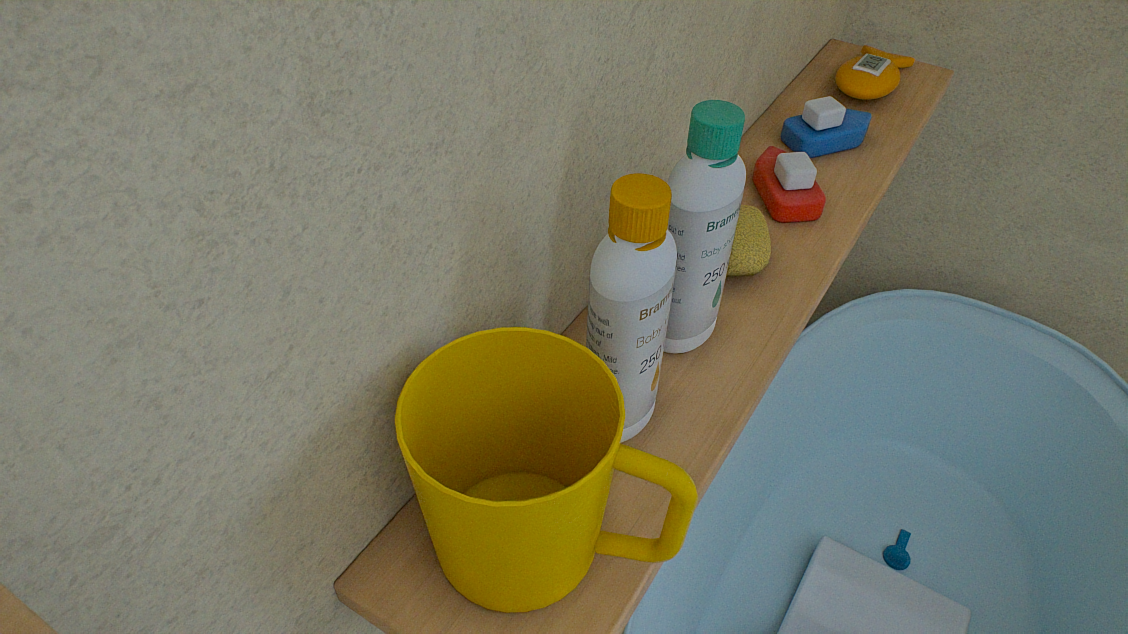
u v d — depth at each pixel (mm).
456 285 410
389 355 381
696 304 510
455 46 333
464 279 414
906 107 798
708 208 456
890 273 1110
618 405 362
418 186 349
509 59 371
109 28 207
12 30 188
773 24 702
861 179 703
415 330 393
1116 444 879
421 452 392
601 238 553
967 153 955
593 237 540
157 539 296
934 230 1037
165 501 291
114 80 214
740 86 691
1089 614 824
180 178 243
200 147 245
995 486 1022
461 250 400
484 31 346
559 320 546
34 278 216
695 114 440
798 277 605
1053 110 877
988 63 885
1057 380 946
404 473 441
